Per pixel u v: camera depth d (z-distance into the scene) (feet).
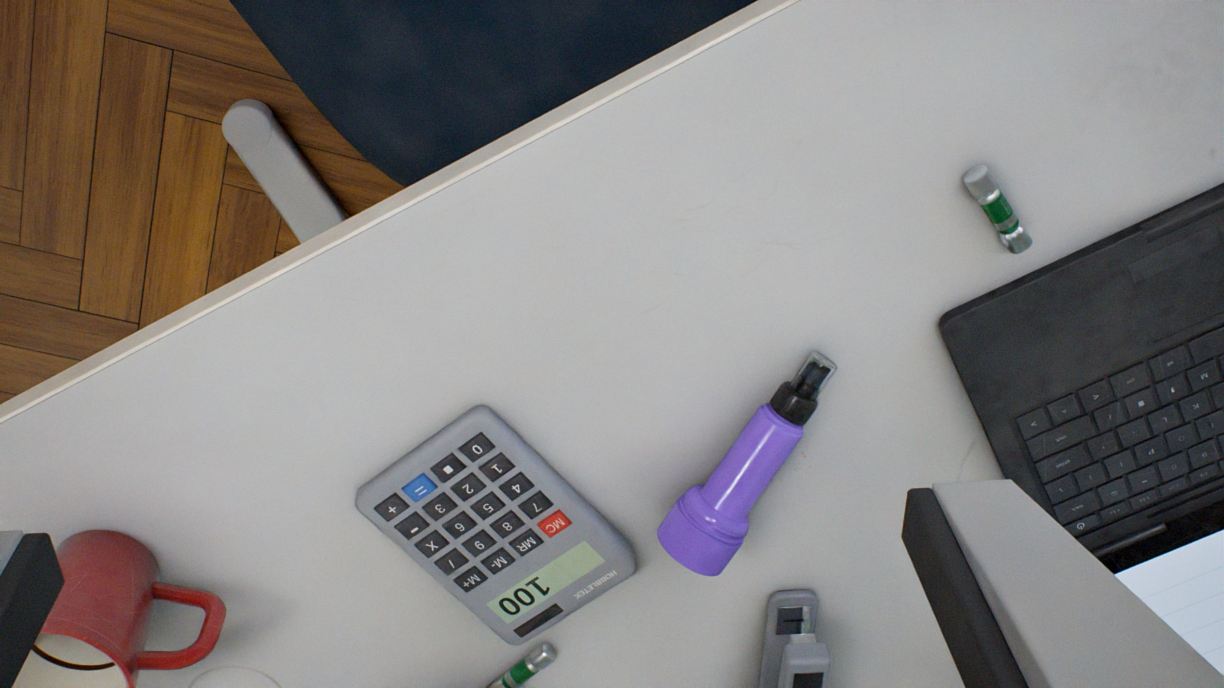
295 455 2.199
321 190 4.329
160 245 4.520
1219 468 2.331
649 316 2.101
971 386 2.181
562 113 1.933
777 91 1.904
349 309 2.051
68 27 4.082
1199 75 1.942
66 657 2.213
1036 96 1.940
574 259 2.032
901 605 2.504
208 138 4.319
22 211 4.413
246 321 2.048
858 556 2.425
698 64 1.872
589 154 1.936
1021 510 0.291
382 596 2.389
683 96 1.897
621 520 2.333
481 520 2.245
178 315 2.084
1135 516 2.372
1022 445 2.267
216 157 4.358
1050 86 1.933
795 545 2.398
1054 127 1.971
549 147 1.925
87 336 4.697
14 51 4.112
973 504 0.294
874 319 2.137
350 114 2.691
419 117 2.687
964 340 2.128
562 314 2.086
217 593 2.354
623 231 2.012
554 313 2.084
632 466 2.267
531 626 2.373
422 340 2.093
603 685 2.563
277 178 4.286
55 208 4.415
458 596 2.331
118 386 2.096
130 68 4.169
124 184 4.386
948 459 2.313
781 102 1.914
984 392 2.190
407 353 2.104
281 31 2.580
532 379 2.150
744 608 2.477
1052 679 0.235
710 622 2.490
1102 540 2.399
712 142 1.941
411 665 2.492
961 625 0.265
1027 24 1.877
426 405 2.163
